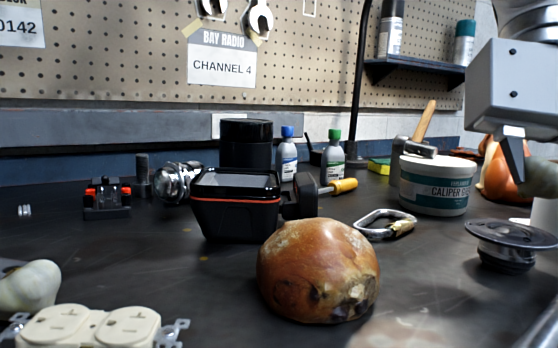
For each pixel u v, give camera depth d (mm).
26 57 576
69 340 189
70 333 190
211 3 728
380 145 1086
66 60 607
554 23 341
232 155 580
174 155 737
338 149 683
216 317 268
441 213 529
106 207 469
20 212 461
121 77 660
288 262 266
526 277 350
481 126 353
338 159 683
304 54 879
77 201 528
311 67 898
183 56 716
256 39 798
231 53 772
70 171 635
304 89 898
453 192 521
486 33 1354
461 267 367
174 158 738
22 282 236
